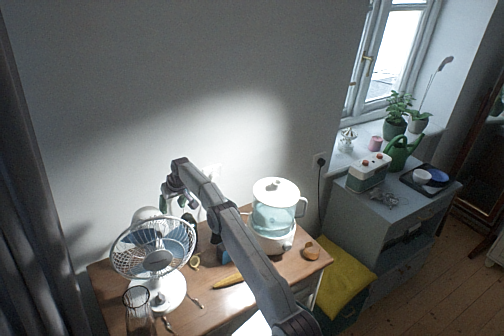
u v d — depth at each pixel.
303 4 1.203
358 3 1.348
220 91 1.182
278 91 1.335
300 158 1.626
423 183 1.827
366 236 1.754
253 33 1.145
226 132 1.287
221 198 0.826
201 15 1.016
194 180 0.879
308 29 1.270
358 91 2.174
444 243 2.624
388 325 2.017
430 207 1.806
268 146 1.457
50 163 0.977
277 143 1.480
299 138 1.548
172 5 0.955
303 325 0.640
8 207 0.792
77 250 1.170
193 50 1.054
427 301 2.176
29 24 0.793
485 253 2.569
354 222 1.799
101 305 1.070
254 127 1.356
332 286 1.617
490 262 2.421
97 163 1.057
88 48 0.889
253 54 1.185
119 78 0.970
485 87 2.437
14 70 0.753
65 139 0.968
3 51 0.652
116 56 0.937
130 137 1.077
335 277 1.662
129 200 1.190
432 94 2.395
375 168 1.724
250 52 1.174
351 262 1.735
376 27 1.966
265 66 1.240
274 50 1.228
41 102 0.888
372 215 1.687
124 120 1.039
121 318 1.040
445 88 2.311
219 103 1.204
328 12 1.285
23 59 0.820
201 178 0.878
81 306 1.080
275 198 1.180
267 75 1.265
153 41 0.974
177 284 1.129
